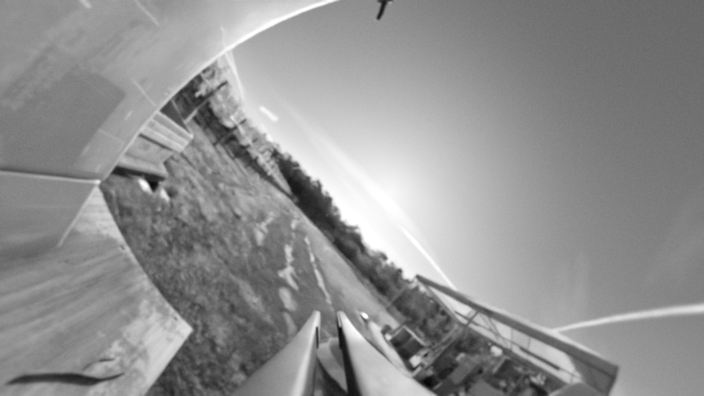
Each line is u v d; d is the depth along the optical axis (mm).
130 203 983
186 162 2840
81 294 148
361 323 5157
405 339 5456
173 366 506
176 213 1663
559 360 2342
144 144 607
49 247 121
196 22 152
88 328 129
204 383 570
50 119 69
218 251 2069
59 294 114
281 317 2108
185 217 1805
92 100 100
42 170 80
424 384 3333
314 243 14986
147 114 202
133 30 92
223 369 768
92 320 143
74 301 131
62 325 98
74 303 130
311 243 13323
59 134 83
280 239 5933
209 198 2963
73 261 162
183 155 2881
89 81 86
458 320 7036
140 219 1025
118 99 133
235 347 1052
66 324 103
